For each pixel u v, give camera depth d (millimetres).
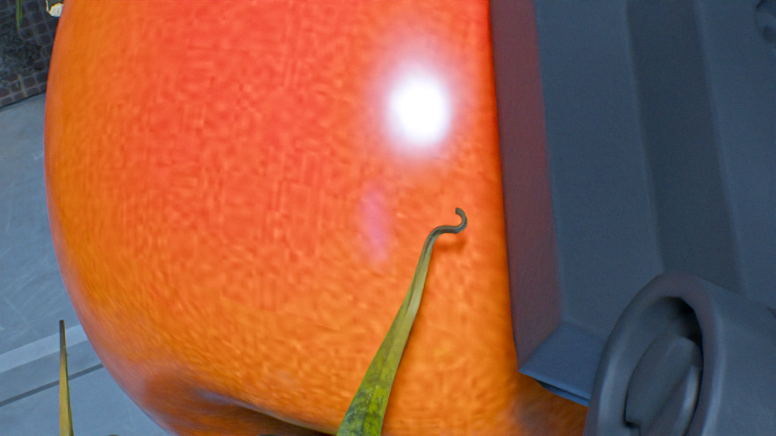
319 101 133
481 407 136
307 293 134
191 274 139
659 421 95
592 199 108
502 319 133
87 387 571
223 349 140
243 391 143
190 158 137
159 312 143
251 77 135
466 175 131
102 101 145
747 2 116
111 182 144
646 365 98
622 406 100
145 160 140
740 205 104
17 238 609
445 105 131
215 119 136
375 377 128
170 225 139
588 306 103
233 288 137
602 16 120
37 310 591
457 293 132
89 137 147
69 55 153
